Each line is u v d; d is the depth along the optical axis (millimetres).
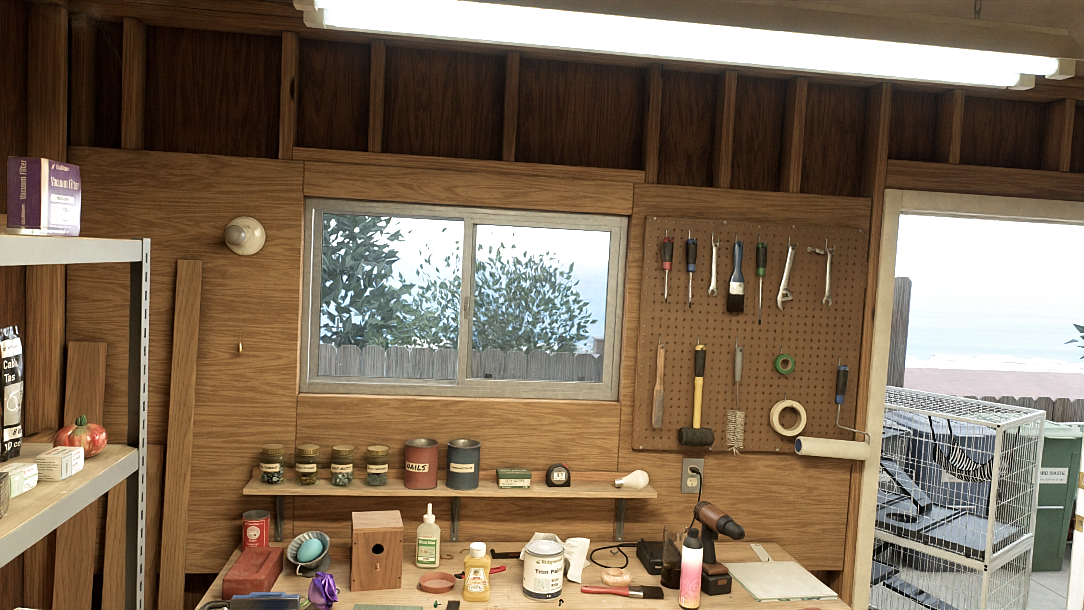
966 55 1210
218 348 2269
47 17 2110
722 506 2515
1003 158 2657
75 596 2155
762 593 2130
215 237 2245
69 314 2207
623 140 2476
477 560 1980
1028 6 1947
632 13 1097
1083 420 5474
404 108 2378
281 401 2304
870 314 2536
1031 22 2066
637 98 2472
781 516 2545
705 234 2417
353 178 2285
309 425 2320
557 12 1124
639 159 2487
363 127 2365
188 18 2193
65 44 2140
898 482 3436
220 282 2256
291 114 2260
